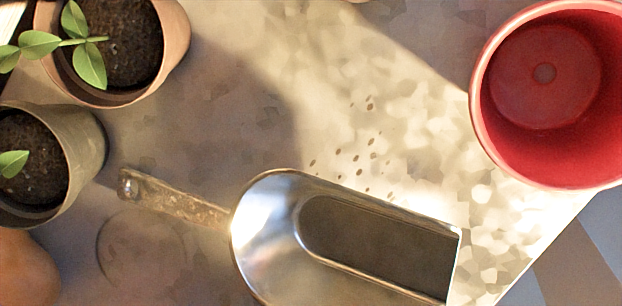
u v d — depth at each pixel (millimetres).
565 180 358
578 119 424
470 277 476
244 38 465
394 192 471
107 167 512
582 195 446
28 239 514
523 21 347
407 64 446
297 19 454
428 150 459
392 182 470
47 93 506
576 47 416
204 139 490
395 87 452
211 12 465
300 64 461
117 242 528
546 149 403
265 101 473
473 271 474
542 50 420
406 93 452
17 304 487
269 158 484
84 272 541
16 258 494
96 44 416
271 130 478
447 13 433
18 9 490
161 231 517
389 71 450
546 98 427
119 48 414
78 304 550
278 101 471
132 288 536
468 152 453
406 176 466
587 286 877
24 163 419
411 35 441
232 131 484
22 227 446
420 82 448
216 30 467
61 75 422
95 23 413
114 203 519
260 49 464
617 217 1275
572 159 382
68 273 544
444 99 448
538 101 428
